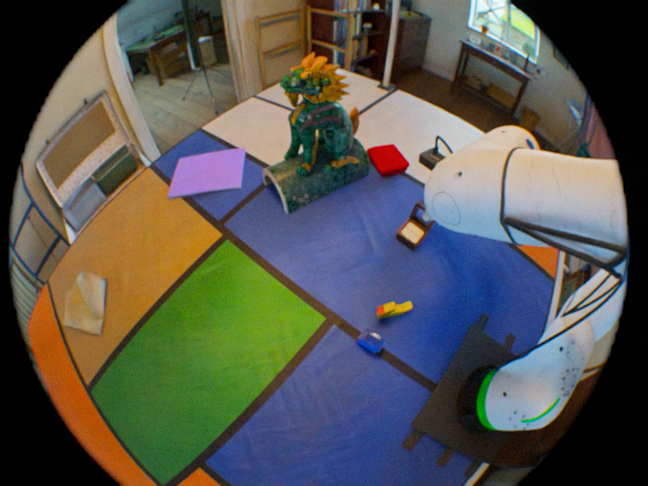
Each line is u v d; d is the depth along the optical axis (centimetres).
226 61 308.6
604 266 11.5
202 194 71.6
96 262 60.3
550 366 23.5
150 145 139.5
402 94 101.6
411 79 272.0
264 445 41.0
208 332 52.5
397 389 46.8
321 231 65.2
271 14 140.4
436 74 289.2
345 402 45.8
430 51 268.1
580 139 107.4
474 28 198.7
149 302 55.3
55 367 41.2
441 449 39.1
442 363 49.0
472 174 24.1
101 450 31.4
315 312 55.3
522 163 18.9
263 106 94.7
